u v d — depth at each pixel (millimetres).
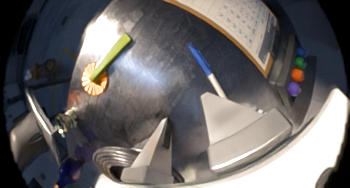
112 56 134
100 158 121
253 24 142
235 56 162
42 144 142
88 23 744
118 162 110
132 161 103
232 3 128
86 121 166
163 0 123
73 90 146
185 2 126
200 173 234
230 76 171
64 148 1145
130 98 164
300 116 175
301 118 168
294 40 137
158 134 80
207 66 154
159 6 128
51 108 927
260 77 178
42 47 576
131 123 176
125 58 147
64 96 933
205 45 153
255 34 148
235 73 170
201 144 203
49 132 166
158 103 171
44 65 429
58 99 923
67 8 526
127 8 122
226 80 172
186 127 188
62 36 685
